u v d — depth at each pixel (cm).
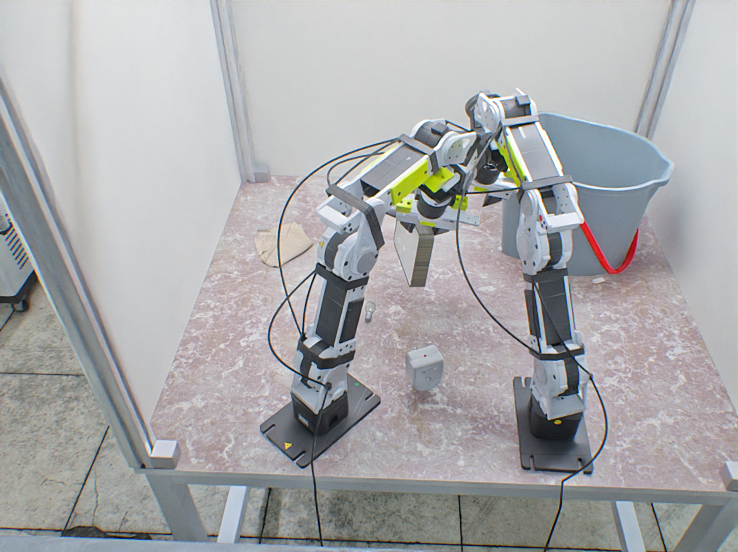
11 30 77.3
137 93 113.6
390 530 193.2
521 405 124.9
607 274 155.5
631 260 156.7
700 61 144.2
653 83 161.3
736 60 128.3
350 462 116.7
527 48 160.8
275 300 148.9
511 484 113.8
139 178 115.5
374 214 98.0
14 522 195.5
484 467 115.8
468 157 109.8
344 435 121.0
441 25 157.9
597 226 144.0
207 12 151.3
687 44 151.3
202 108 149.5
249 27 160.4
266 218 173.1
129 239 112.0
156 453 114.1
